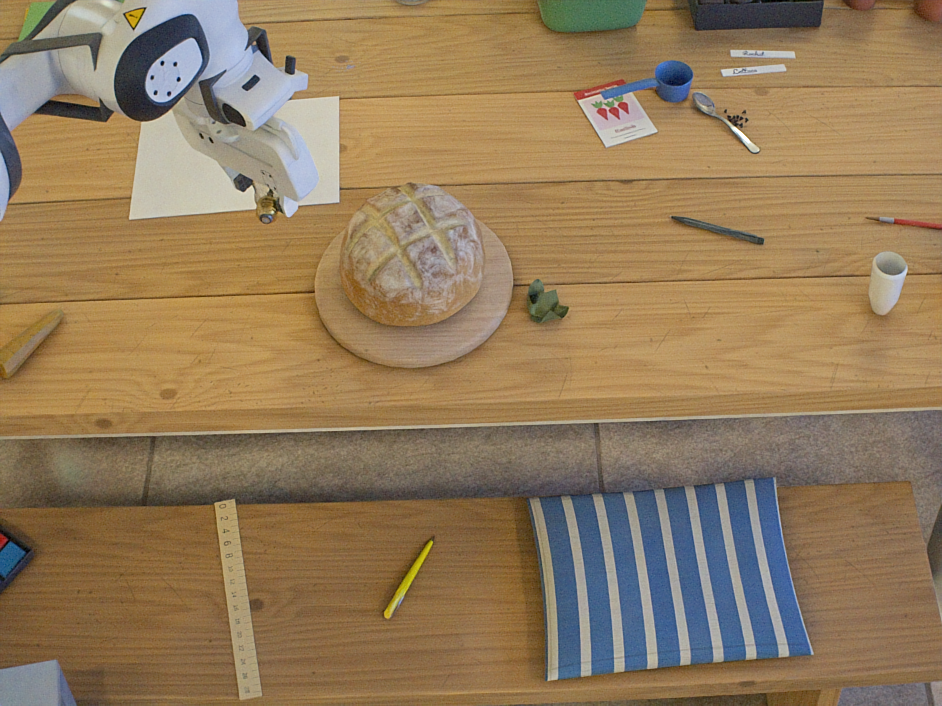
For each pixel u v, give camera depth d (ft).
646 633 6.248
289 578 6.603
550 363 6.043
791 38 7.342
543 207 6.609
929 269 6.333
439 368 6.039
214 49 4.887
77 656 6.360
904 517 6.730
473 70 7.216
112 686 6.266
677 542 6.523
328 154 6.849
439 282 5.944
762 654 6.220
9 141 4.446
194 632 6.434
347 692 6.242
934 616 6.395
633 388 5.953
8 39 7.511
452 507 6.829
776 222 6.526
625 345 6.095
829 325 6.141
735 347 6.076
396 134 6.932
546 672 6.202
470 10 7.517
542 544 6.578
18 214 6.667
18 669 5.877
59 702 5.802
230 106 4.948
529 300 6.151
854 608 6.436
